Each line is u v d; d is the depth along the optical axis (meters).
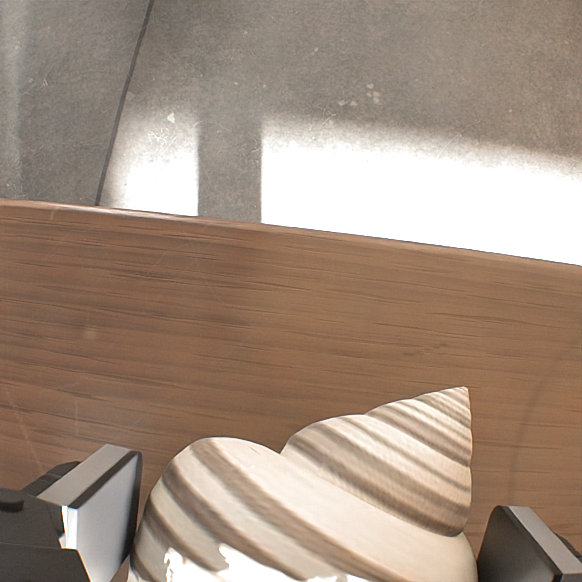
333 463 0.104
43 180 0.948
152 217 0.176
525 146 0.945
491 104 0.963
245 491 0.095
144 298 0.171
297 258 0.172
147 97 0.977
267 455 0.107
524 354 0.165
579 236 0.909
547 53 0.988
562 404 0.161
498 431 0.160
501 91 0.969
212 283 0.171
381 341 0.167
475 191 0.928
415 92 0.969
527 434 0.160
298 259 0.172
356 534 0.090
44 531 0.068
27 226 0.177
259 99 0.971
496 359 0.165
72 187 0.944
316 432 0.113
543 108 0.961
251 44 0.996
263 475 0.098
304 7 1.013
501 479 0.157
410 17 1.005
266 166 0.943
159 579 0.097
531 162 0.939
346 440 0.108
